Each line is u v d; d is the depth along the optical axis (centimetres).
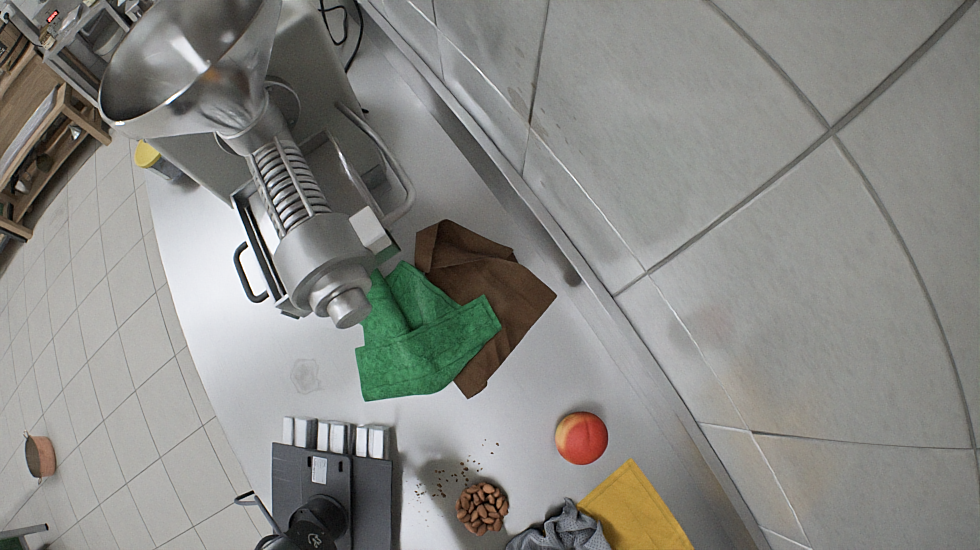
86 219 152.0
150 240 147.5
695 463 46.5
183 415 128.0
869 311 14.8
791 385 24.1
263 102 28.9
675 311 36.0
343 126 46.4
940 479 11.2
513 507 50.9
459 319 56.2
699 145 21.6
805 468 25.9
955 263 8.8
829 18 9.7
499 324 55.5
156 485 119.4
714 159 21.1
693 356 37.1
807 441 24.5
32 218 154.8
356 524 46.0
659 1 17.2
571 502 50.3
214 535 115.6
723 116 18.5
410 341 52.7
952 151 7.3
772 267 21.1
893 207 11.2
